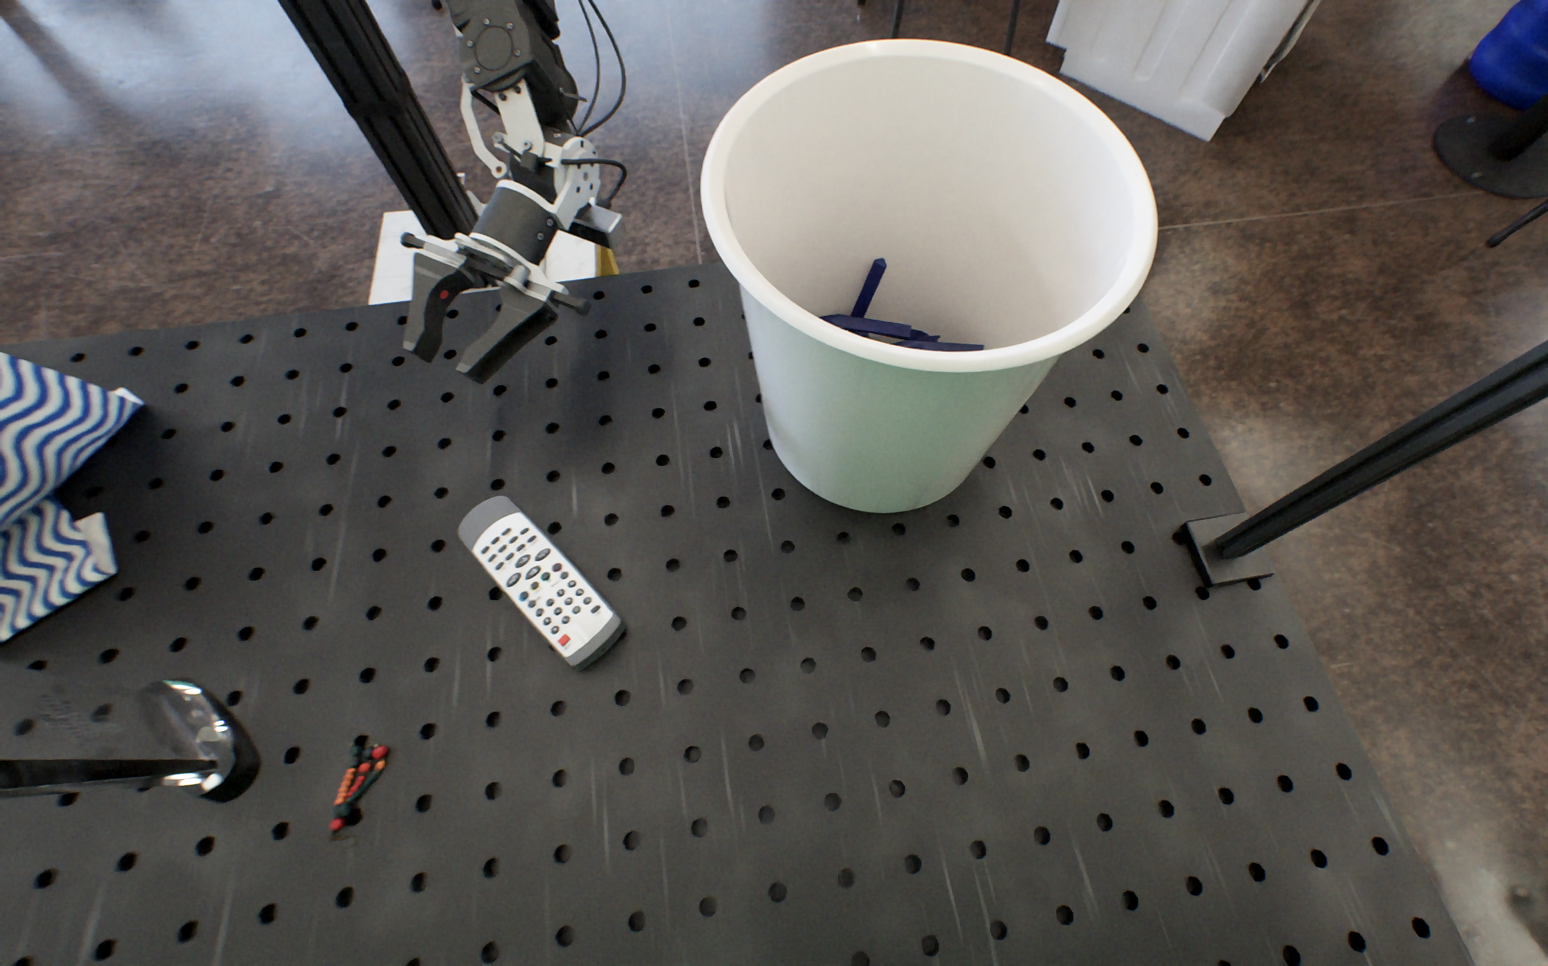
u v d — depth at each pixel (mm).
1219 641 551
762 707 519
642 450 612
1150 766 509
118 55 2000
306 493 584
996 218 531
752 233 487
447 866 467
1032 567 574
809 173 508
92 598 540
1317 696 535
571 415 625
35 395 536
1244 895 474
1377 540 1444
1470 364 1655
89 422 569
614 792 491
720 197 389
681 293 690
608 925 455
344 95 762
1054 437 630
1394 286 1758
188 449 599
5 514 530
